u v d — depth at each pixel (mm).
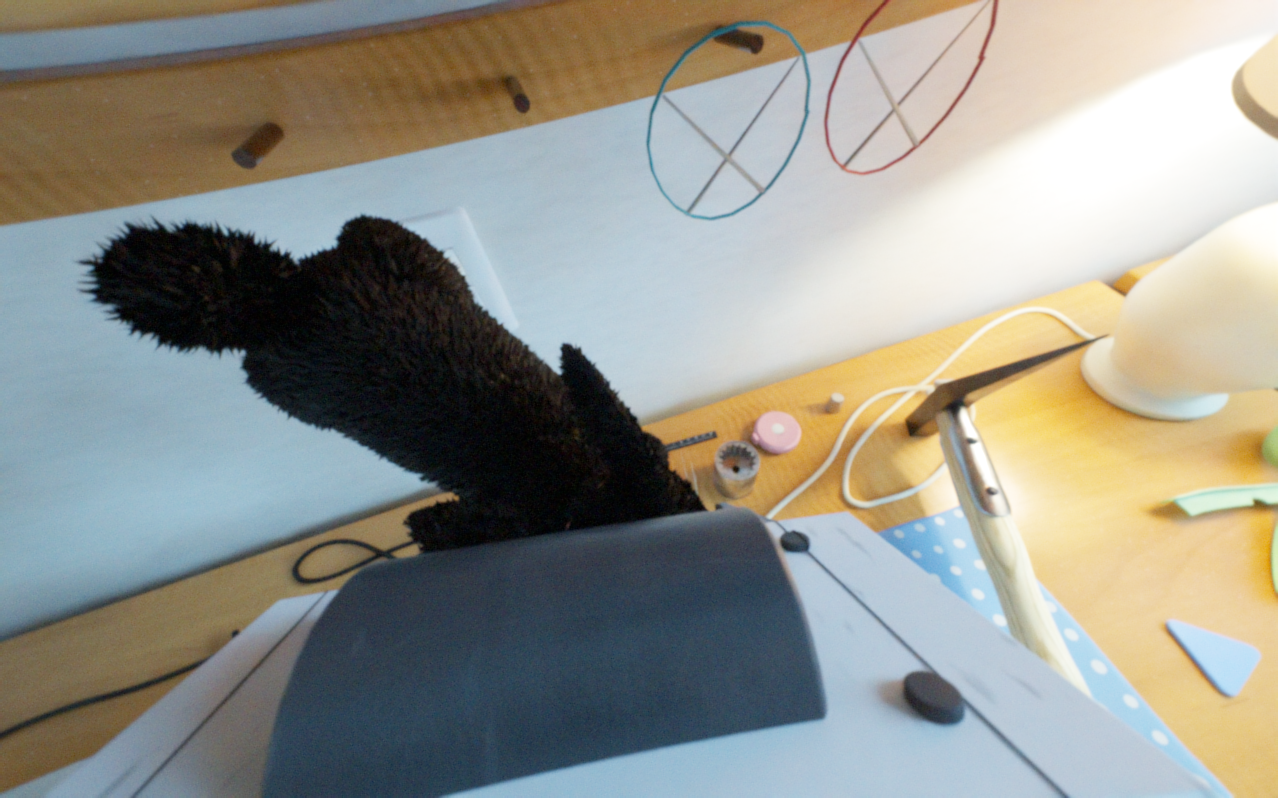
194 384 349
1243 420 495
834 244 445
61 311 289
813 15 270
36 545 428
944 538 448
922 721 55
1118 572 423
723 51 268
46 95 209
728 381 577
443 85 239
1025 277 607
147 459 390
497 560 67
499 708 53
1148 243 637
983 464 413
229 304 105
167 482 416
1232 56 429
